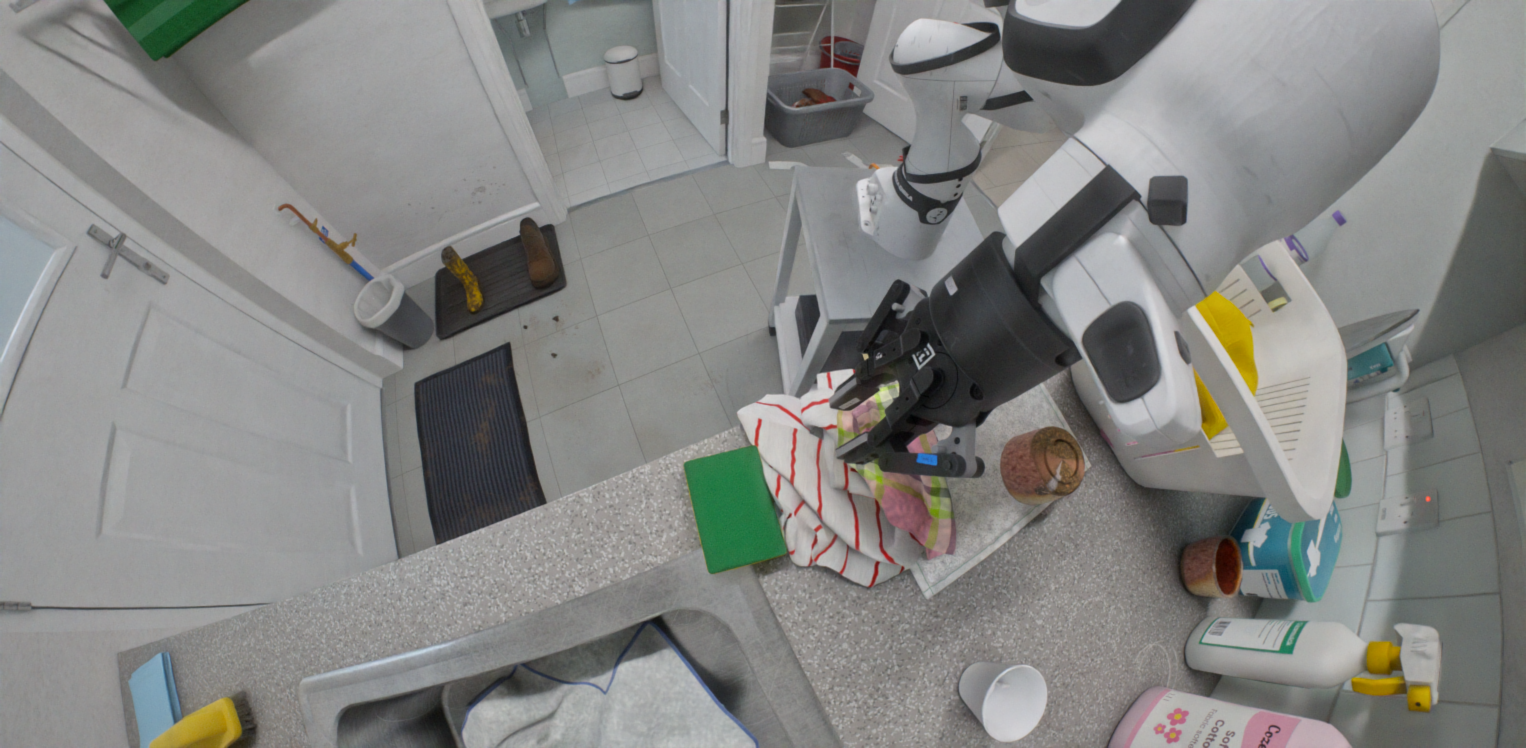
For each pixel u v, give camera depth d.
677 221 1.629
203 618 0.305
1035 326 0.139
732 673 0.404
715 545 0.285
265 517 0.552
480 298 1.379
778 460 0.333
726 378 1.345
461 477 1.114
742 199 1.709
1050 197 0.122
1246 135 0.063
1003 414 0.385
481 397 1.237
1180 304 0.102
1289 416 0.259
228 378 0.550
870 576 0.306
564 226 1.587
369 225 1.090
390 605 0.259
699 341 1.396
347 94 0.719
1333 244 0.381
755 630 0.290
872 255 0.688
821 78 1.872
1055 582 0.315
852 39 2.144
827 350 0.736
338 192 0.921
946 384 0.194
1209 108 0.069
